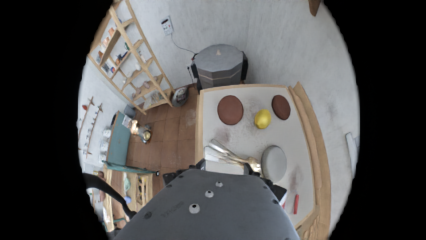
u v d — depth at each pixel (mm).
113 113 958
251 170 104
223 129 264
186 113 1399
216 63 625
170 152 1159
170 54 963
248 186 54
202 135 265
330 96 118
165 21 534
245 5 524
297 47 246
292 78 363
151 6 318
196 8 543
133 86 1094
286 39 306
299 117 250
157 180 988
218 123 273
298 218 110
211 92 326
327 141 146
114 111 991
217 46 776
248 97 302
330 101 121
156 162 1104
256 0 391
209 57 681
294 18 170
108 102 768
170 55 976
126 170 448
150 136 1012
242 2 498
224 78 655
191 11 561
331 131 124
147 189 743
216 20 701
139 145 1250
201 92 335
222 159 219
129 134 1353
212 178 66
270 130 246
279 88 312
